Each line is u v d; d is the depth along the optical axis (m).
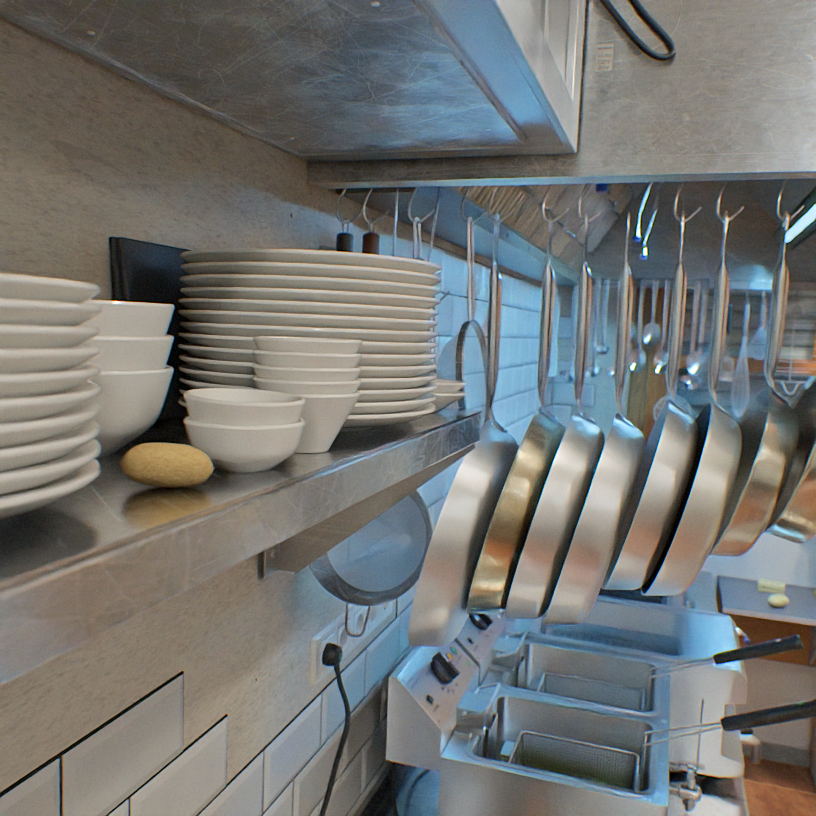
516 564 1.024
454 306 1.961
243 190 1.005
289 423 0.542
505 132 0.940
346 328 0.715
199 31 0.652
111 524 0.394
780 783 3.304
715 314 1.032
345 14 0.605
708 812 1.660
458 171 1.091
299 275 0.699
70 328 0.372
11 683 0.699
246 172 1.009
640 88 1.005
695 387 3.111
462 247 1.961
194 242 0.912
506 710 1.565
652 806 1.223
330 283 0.695
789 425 0.967
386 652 1.654
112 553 0.363
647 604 2.125
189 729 0.976
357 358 0.634
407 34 0.641
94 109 0.745
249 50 0.693
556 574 1.013
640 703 1.729
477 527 1.028
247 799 1.117
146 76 0.779
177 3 0.597
